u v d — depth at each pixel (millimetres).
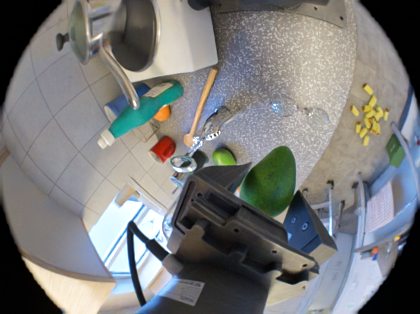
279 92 187
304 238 61
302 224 74
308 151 231
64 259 81
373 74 244
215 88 248
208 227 50
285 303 790
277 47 133
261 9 90
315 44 95
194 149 219
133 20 106
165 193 736
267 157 125
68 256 100
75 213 271
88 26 56
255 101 225
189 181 67
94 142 324
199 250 50
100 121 325
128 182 492
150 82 322
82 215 299
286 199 100
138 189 549
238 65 188
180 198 72
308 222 68
